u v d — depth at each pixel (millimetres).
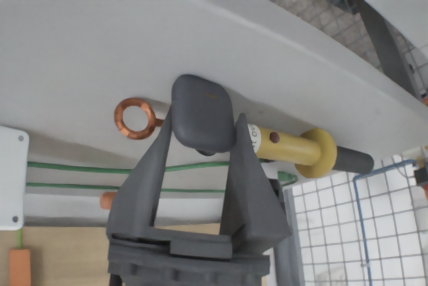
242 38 144
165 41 140
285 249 796
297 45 155
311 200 1018
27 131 219
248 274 136
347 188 1196
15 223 189
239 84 190
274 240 147
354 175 1269
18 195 197
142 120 228
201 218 735
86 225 567
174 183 477
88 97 183
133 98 185
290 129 284
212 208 764
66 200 559
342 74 187
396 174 1619
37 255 431
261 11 144
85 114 205
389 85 244
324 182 1101
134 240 135
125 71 161
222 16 127
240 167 168
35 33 118
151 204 137
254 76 182
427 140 398
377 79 226
